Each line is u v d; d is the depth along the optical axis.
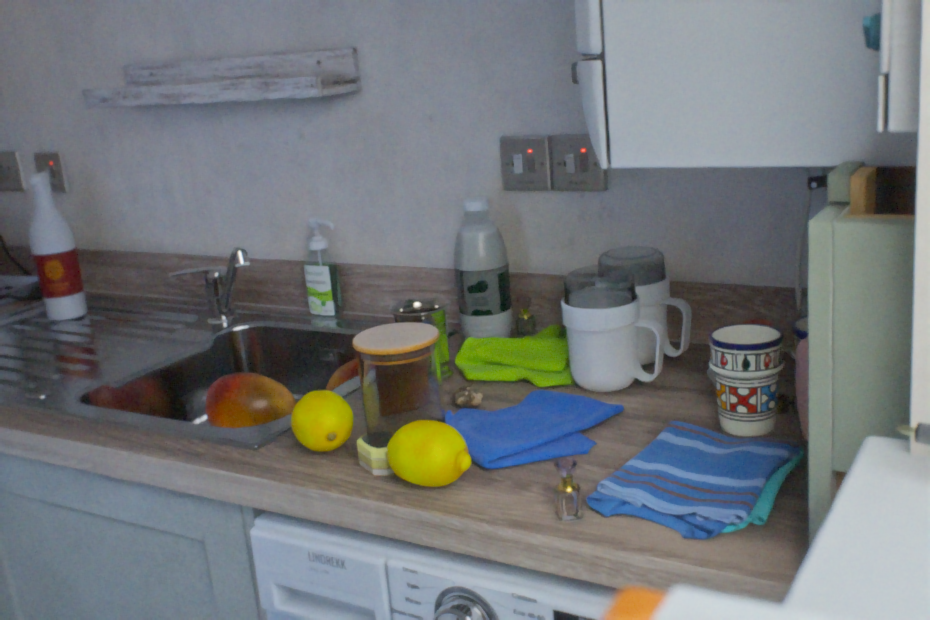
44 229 1.954
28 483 1.490
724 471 1.064
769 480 1.056
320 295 1.824
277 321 1.840
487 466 1.160
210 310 1.871
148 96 1.827
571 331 1.352
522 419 1.278
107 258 2.155
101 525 1.437
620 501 1.042
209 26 1.859
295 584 1.221
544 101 1.561
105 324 1.962
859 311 0.801
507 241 1.664
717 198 1.465
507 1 1.546
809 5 0.879
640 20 0.958
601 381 1.346
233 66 1.841
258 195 1.914
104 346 1.807
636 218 1.537
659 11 0.947
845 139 0.895
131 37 1.967
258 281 1.949
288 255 1.918
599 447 1.198
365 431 1.311
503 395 1.388
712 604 0.242
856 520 0.641
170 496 1.329
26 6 2.093
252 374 1.658
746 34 0.913
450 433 1.119
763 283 1.465
